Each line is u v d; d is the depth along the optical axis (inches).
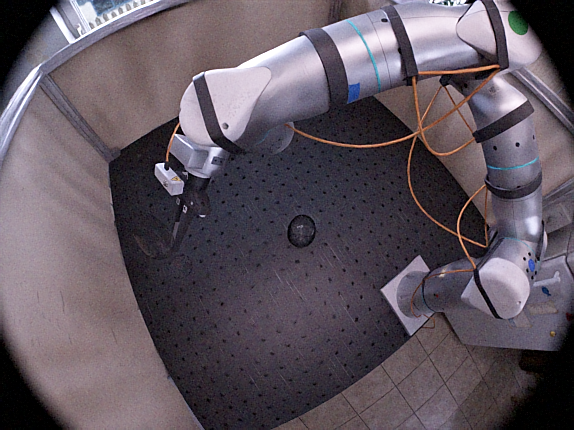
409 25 5.90
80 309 13.58
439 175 31.72
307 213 28.91
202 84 8.67
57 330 9.62
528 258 8.62
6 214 8.71
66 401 6.75
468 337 42.14
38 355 6.94
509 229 10.31
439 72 6.54
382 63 7.15
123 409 10.80
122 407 10.88
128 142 34.62
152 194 30.27
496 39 4.50
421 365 45.79
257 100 8.85
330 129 35.05
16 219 9.68
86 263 17.51
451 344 47.30
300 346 22.27
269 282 25.38
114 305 19.19
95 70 20.35
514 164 8.19
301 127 35.16
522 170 7.92
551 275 17.94
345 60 7.33
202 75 8.65
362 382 45.38
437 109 28.38
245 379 20.52
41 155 14.73
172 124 36.41
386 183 30.84
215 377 20.46
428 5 5.39
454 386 41.19
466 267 13.41
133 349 17.63
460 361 44.47
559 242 18.75
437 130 30.69
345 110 37.26
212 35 27.47
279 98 8.71
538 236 8.83
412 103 32.60
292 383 20.37
